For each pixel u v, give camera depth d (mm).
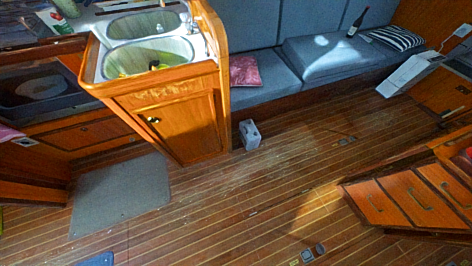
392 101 1671
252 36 1349
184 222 1071
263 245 1000
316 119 1546
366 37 1482
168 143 858
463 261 952
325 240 1013
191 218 1084
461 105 1400
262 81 1205
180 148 954
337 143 1399
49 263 956
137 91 537
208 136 955
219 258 965
